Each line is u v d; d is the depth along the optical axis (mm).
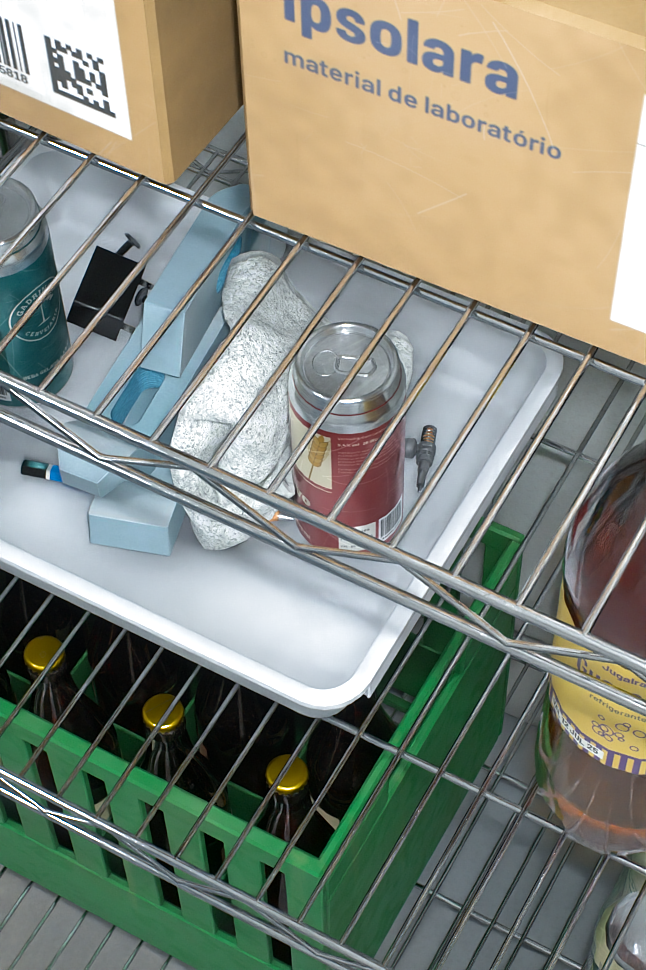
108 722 1145
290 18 726
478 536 733
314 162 781
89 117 830
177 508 1185
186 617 1181
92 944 1722
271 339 1153
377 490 1141
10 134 1511
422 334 1269
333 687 1151
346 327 1107
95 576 1199
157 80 789
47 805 1438
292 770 1304
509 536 1409
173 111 809
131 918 1515
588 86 680
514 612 716
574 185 719
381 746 1138
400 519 1195
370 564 1201
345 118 752
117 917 1531
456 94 714
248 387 1126
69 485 1239
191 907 1429
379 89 731
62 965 1711
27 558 1140
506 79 696
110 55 792
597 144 698
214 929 1442
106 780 1322
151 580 1197
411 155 750
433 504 1226
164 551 1182
